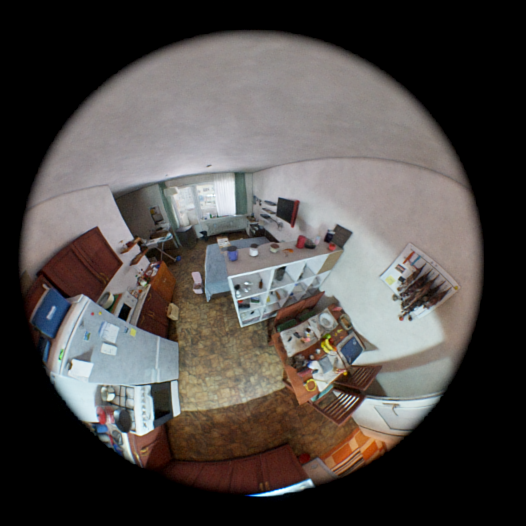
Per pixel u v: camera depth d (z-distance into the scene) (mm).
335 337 937
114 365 295
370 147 327
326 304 1497
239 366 1229
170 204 2811
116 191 1268
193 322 1735
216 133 563
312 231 1571
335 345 865
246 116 370
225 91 163
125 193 1944
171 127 337
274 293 1446
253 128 521
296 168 1442
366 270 841
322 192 1171
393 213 472
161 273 1829
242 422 597
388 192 452
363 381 430
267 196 2746
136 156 496
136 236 3048
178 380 937
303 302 1204
